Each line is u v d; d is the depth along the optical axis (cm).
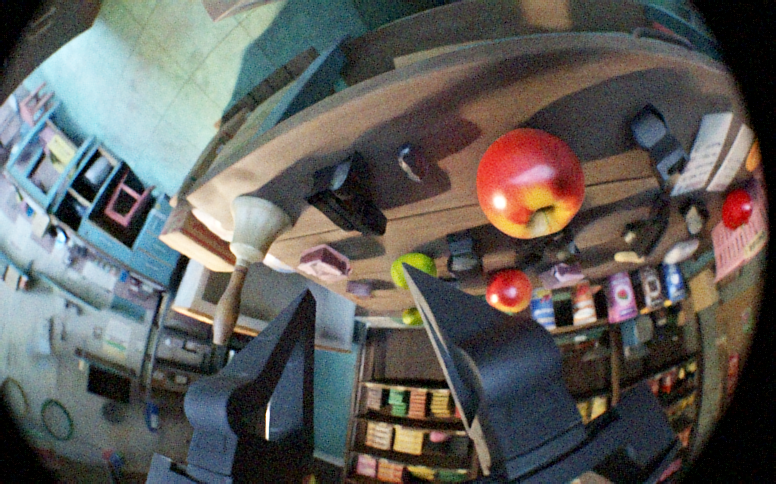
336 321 186.1
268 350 7.1
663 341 68.0
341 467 141.4
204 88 80.5
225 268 77.0
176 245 64.8
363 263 36.4
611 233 21.1
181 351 178.8
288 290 173.6
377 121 15.0
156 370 127.1
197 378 159.6
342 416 177.6
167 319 169.1
